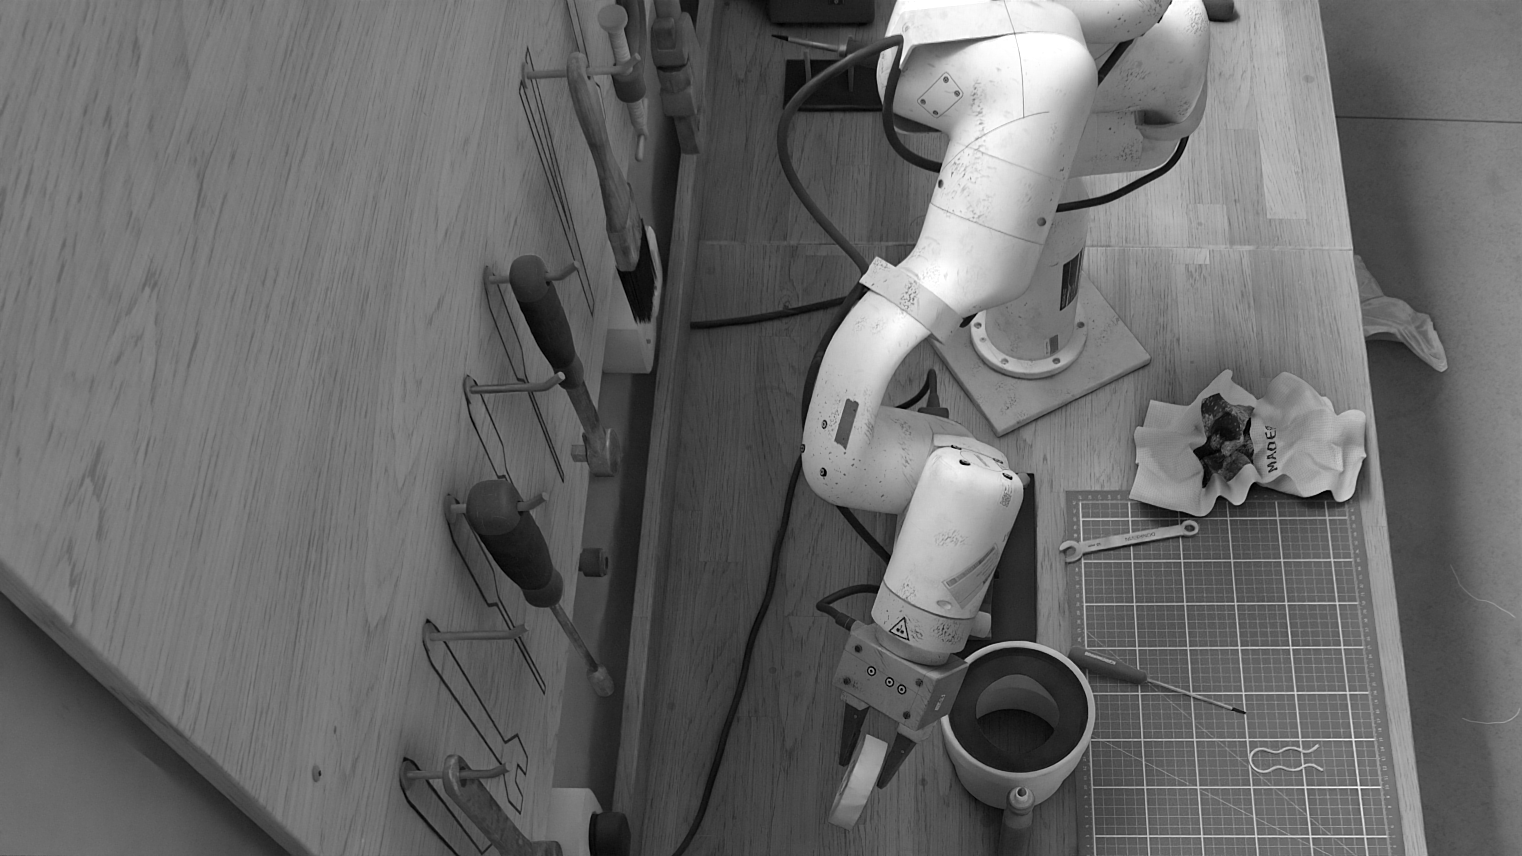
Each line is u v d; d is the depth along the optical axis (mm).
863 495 1011
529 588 872
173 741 536
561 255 1052
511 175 924
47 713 498
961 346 1509
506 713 933
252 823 656
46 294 437
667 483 1410
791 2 1666
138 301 490
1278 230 1578
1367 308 2622
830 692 1370
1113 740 1345
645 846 1311
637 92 1094
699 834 1315
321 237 639
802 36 1696
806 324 1534
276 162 591
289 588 616
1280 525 1432
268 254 587
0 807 473
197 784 606
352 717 686
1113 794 1324
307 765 637
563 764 1208
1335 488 1424
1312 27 1698
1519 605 2436
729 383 1506
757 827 1317
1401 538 2487
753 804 1326
